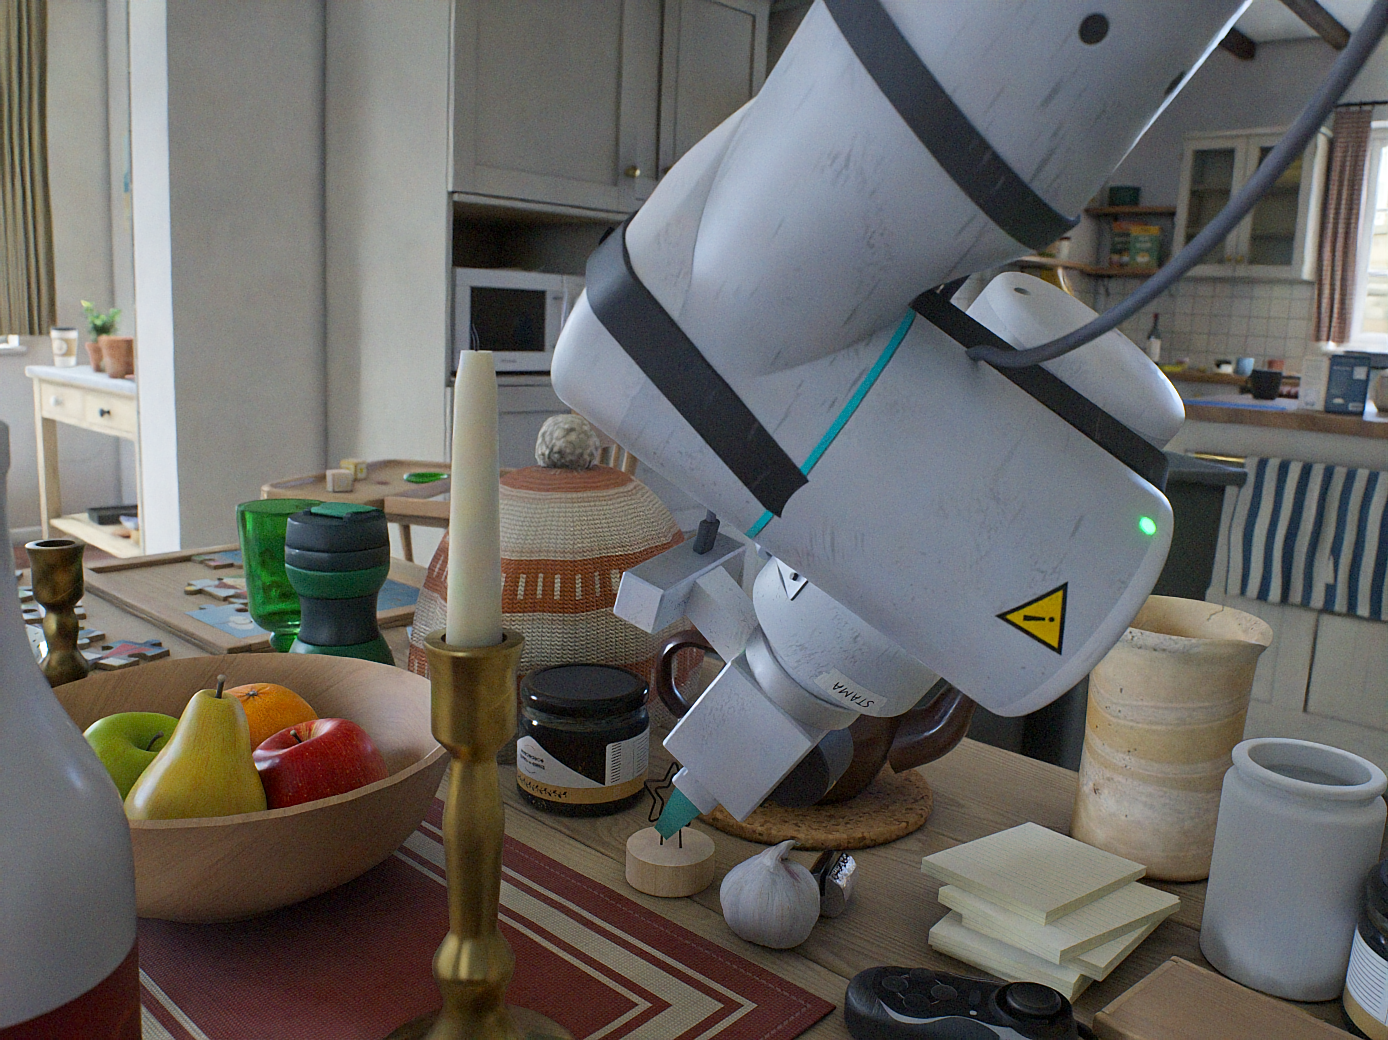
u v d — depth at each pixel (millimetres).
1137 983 494
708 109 3589
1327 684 2745
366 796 518
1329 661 2737
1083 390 417
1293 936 521
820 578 387
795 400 354
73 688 634
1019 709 381
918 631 378
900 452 354
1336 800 509
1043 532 355
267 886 507
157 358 2843
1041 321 424
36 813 271
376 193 2824
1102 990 534
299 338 3018
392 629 1089
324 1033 473
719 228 341
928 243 320
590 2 2827
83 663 745
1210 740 626
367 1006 494
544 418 2930
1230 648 608
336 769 566
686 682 887
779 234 328
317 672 706
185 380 2808
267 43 2823
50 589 720
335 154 2941
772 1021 498
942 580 361
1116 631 356
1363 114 5483
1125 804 645
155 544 2973
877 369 356
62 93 4551
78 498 4856
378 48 2758
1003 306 435
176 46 2660
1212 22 289
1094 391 416
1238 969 539
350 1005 493
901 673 495
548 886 610
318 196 2994
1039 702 373
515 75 2696
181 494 2845
